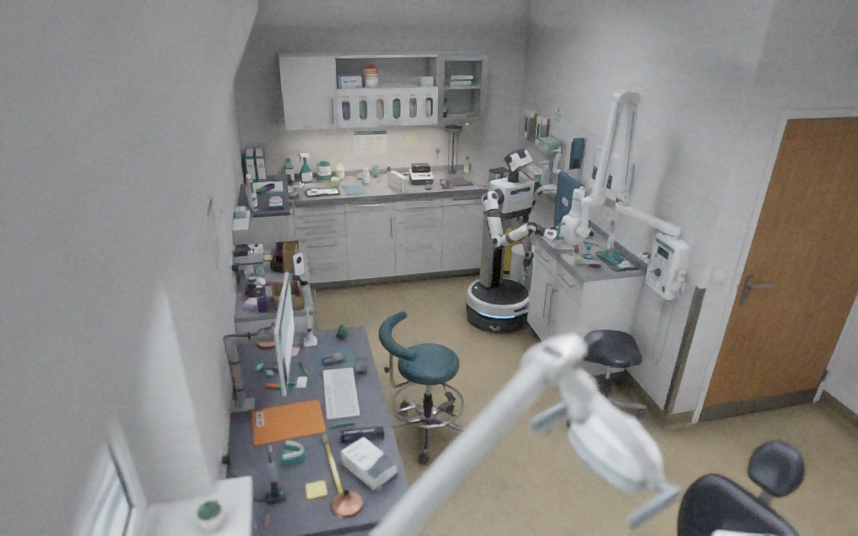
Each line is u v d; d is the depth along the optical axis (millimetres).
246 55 4769
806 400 4005
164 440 1915
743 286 3357
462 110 5407
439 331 4767
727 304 3392
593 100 4227
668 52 3352
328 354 3161
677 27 3252
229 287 3209
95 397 319
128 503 1850
